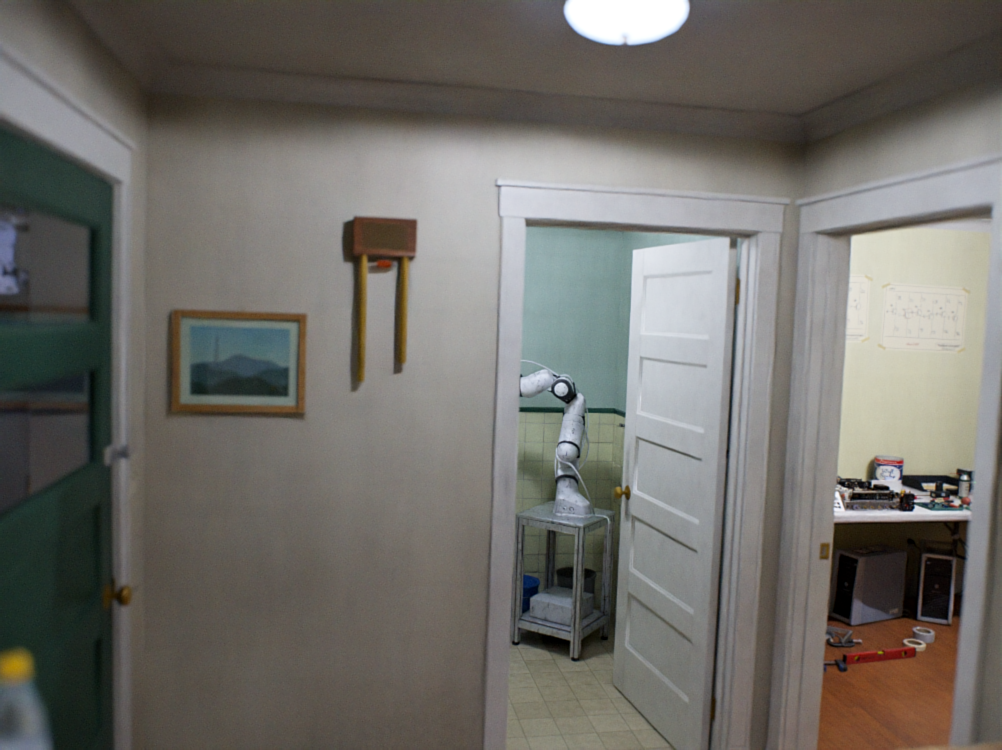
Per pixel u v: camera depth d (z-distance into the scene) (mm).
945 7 1830
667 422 3496
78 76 1902
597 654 4346
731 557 3065
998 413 2010
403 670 2833
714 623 3164
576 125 2795
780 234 2931
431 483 2801
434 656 2848
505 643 2872
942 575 4930
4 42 1415
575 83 2574
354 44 2265
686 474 3358
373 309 2723
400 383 2757
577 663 4224
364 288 2673
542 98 2721
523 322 4853
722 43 2145
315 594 2760
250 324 2649
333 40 2236
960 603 5322
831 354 2893
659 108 2792
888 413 5319
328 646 2781
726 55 2241
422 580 2821
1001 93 2044
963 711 2100
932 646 4584
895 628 4847
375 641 2808
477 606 2862
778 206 2927
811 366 2895
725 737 3078
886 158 2494
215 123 2593
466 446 2812
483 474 2830
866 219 2560
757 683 3074
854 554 4891
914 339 5311
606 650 4403
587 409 4517
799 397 2924
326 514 2747
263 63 2469
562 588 4609
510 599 2864
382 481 2771
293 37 2220
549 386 4398
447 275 2757
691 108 2792
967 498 4745
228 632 2719
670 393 3497
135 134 2427
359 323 2681
